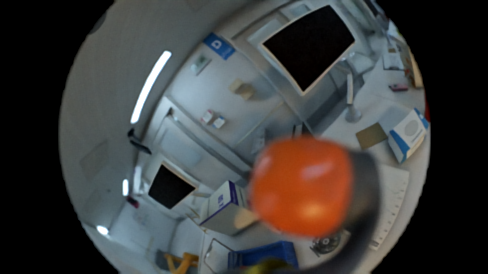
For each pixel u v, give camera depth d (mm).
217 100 1795
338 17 183
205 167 2178
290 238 308
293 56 290
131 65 596
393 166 140
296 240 285
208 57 1462
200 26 993
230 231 479
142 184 2674
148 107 1513
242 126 2001
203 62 1488
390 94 220
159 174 466
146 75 939
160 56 907
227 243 477
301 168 81
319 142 94
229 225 460
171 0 317
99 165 655
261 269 66
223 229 464
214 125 1889
